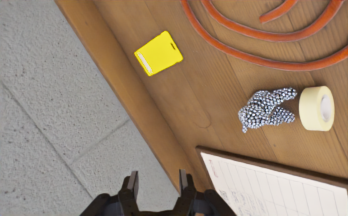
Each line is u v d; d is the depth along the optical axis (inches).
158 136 23.77
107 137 21.73
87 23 20.75
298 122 15.15
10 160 17.37
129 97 22.34
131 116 22.50
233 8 13.78
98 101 21.53
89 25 20.84
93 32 20.98
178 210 7.89
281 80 14.32
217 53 16.09
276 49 13.52
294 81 13.87
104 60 21.29
